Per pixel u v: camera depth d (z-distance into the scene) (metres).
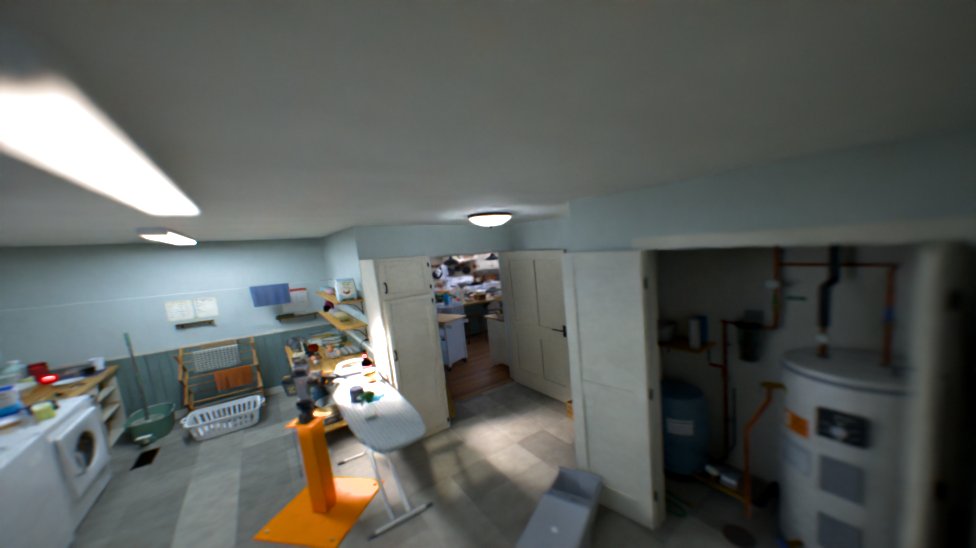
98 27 0.342
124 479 2.544
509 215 2.446
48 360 2.987
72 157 0.573
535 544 1.558
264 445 2.898
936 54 0.498
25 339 2.907
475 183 1.278
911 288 1.544
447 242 3.347
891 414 1.295
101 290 3.157
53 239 2.444
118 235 2.433
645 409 1.738
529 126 0.699
